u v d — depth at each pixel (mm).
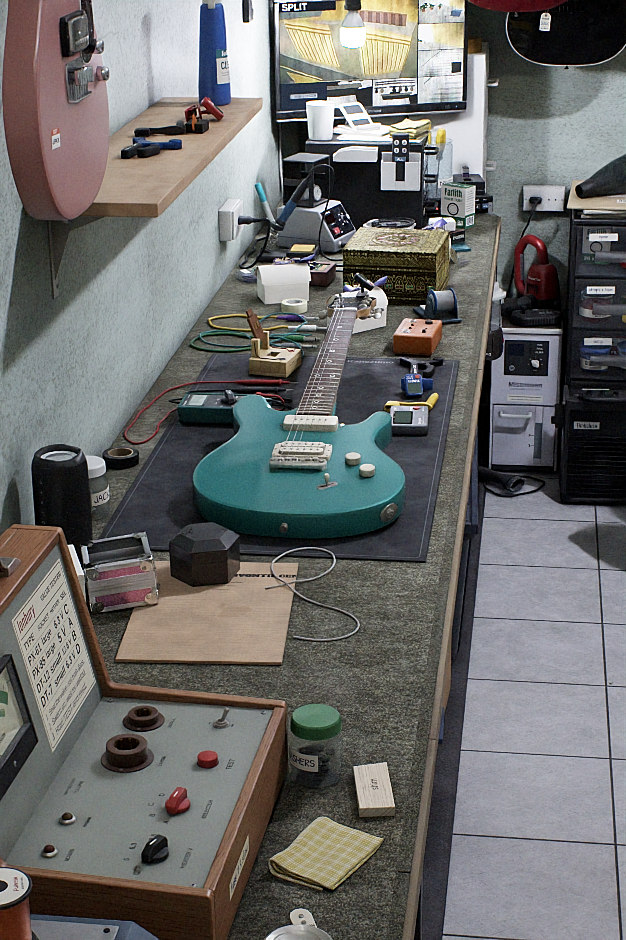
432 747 1925
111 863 1563
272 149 4459
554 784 3317
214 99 3023
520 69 4777
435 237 3679
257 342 3158
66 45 1996
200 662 2110
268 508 2454
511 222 4941
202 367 3233
